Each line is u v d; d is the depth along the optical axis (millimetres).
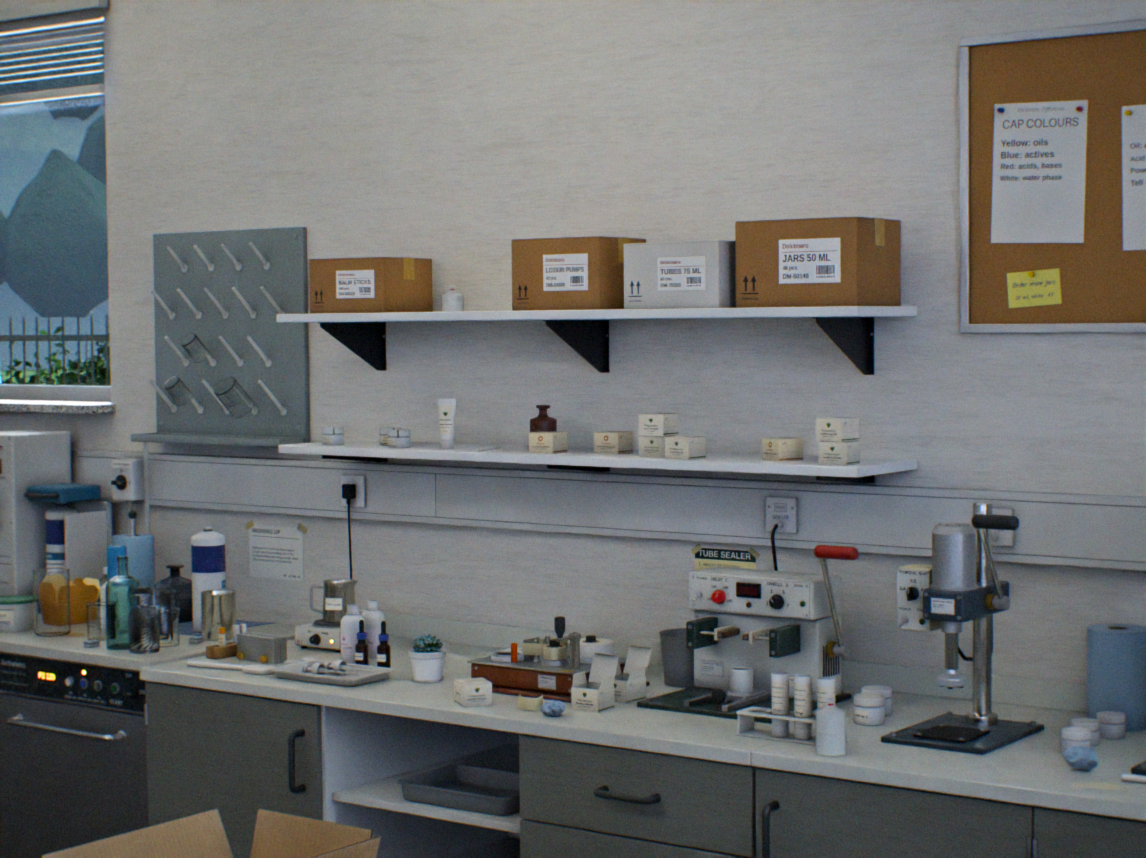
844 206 4587
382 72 5379
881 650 4584
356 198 5454
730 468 4468
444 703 4438
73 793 5256
